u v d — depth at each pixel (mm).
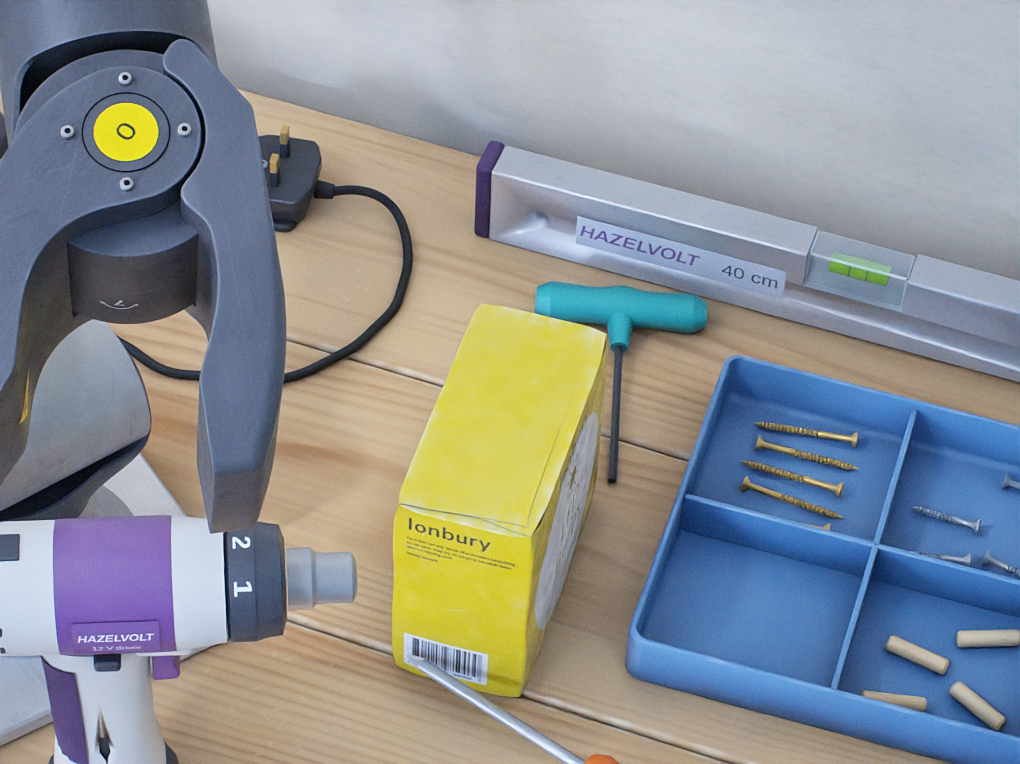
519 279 1464
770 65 1440
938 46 1391
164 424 1390
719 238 1423
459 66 1519
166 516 1119
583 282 1464
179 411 1396
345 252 1472
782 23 1417
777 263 1422
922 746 1267
